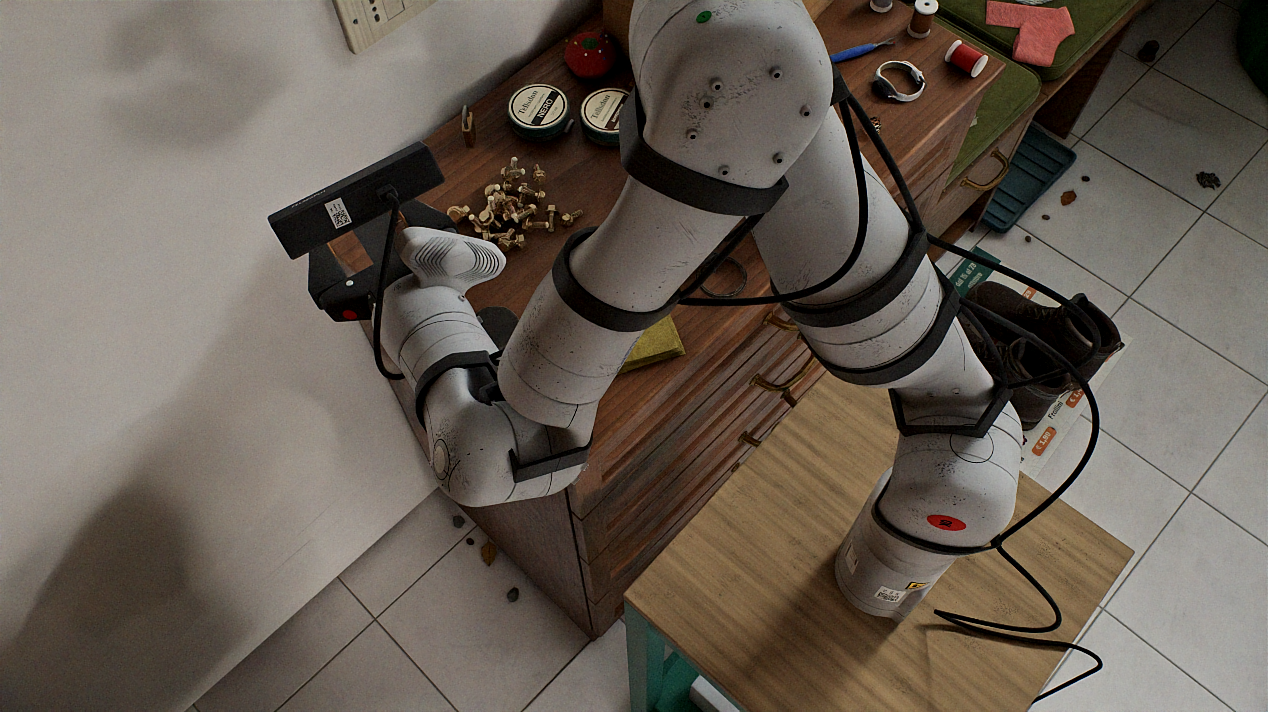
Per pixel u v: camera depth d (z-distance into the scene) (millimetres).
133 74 864
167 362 1118
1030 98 1723
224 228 1054
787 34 434
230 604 1568
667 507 1417
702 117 451
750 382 1311
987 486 718
